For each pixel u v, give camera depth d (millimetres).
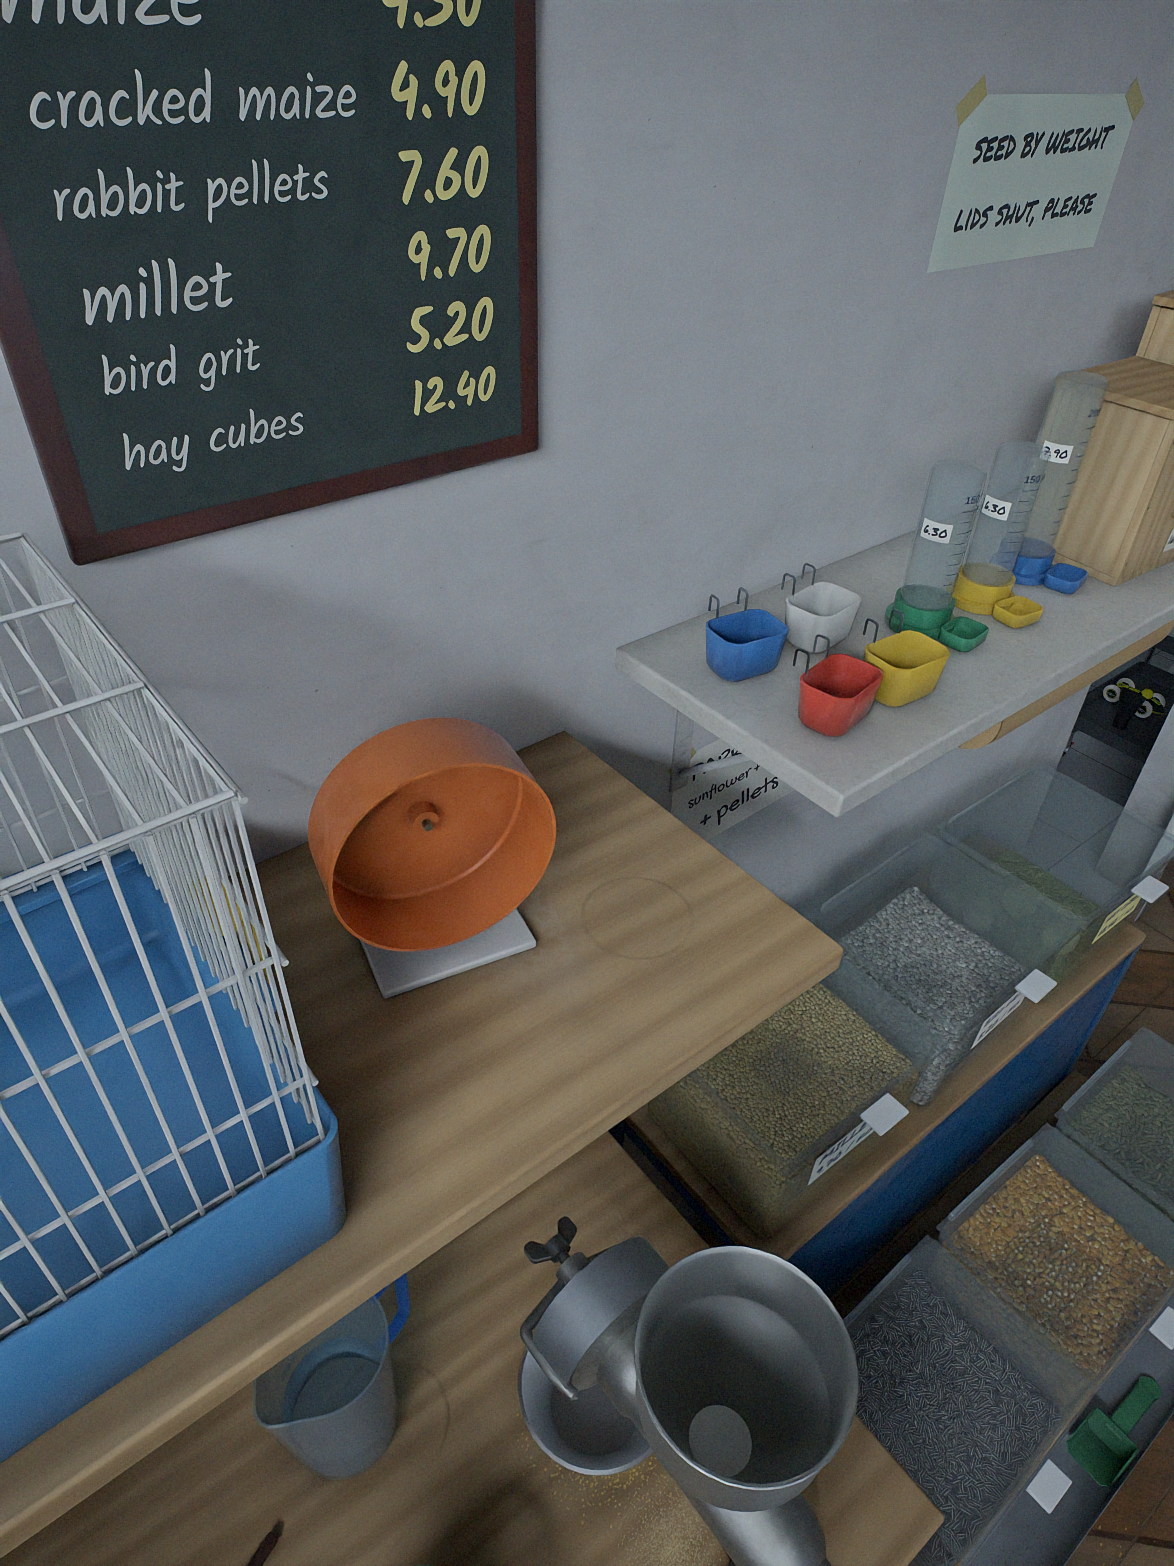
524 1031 568
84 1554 756
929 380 879
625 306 635
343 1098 531
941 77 705
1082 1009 1362
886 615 829
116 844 290
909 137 715
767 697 740
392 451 570
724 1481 508
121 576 522
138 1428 407
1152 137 904
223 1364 426
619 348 649
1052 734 1552
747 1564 602
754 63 604
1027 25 732
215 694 592
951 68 707
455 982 595
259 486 531
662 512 752
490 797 608
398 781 511
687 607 829
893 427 881
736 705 730
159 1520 774
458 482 623
